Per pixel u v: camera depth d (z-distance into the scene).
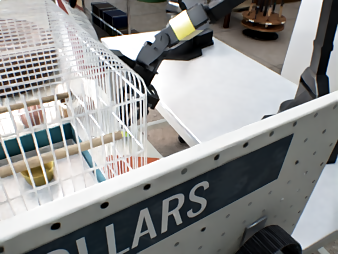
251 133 0.205
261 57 3.047
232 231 0.274
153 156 0.662
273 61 2.979
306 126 0.241
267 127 0.212
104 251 0.179
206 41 1.276
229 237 0.277
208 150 0.189
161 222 0.197
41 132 0.621
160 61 0.637
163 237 0.209
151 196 0.177
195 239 0.240
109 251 0.182
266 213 0.297
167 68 1.086
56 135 0.644
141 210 0.178
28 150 0.627
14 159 0.612
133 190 0.165
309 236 0.546
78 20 0.724
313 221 0.574
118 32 2.966
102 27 3.488
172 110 0.863
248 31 3.624
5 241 0.135
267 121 0.218
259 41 3.419
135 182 0.164
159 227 0.199
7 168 0.314
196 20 0.559
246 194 0.246
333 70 2.057
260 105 0.908
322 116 0.247
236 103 0.911
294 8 4.678
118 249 0.187
